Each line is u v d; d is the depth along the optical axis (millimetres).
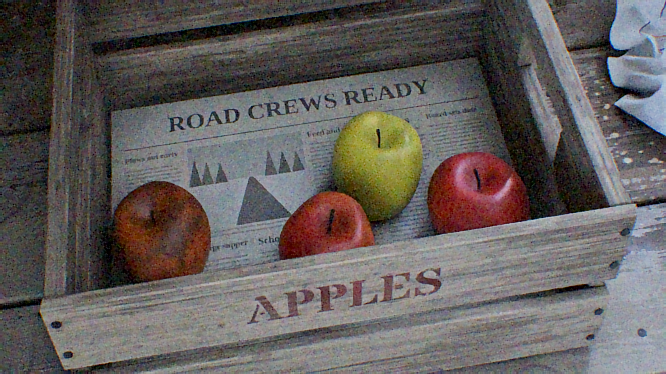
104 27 740
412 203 727
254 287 546
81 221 616
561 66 631
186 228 646
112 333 556
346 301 570
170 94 800
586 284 618
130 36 751
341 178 689
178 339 571
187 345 577
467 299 588
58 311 533
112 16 734
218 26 872
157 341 569
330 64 804
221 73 792
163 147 772
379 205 687
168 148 771
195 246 650
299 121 783
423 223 715
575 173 614
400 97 794
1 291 707
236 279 539
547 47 644
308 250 628
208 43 770
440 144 761
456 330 612
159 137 779
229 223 723
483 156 669
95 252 657
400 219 718
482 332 619
